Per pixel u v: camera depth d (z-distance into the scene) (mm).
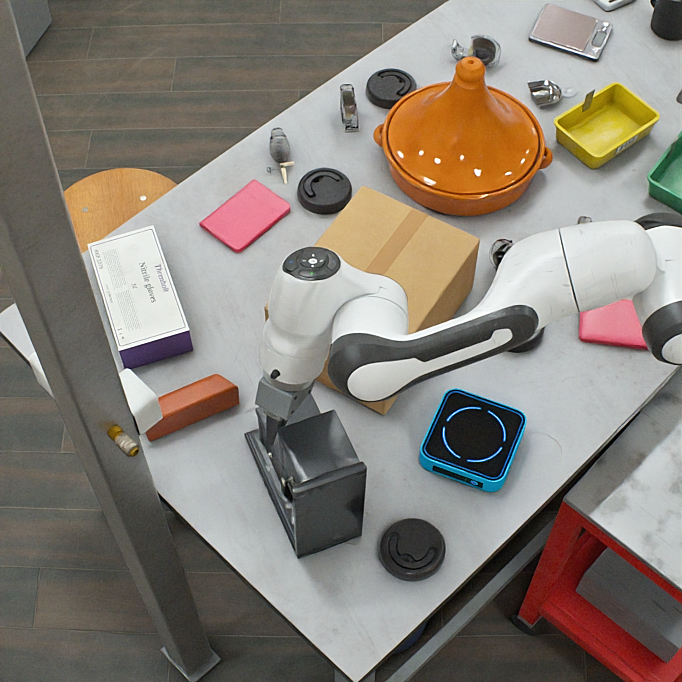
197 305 2037
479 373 1958
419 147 2112
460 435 1849
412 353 1416
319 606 1734
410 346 1415
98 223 2501
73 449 2778
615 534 1908
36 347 1416
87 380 1441
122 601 2565
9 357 2923
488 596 2348
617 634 2288
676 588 1864
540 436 1891
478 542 1789
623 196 2169
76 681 2459
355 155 2226
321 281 1445
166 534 1905
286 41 3548
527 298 1414
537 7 2465
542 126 2268
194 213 2151
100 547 2637
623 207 2154
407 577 1743
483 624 2531
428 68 2357
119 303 1961
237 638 2518
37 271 1233
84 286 1314
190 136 3331
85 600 2565
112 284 1983
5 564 2611
